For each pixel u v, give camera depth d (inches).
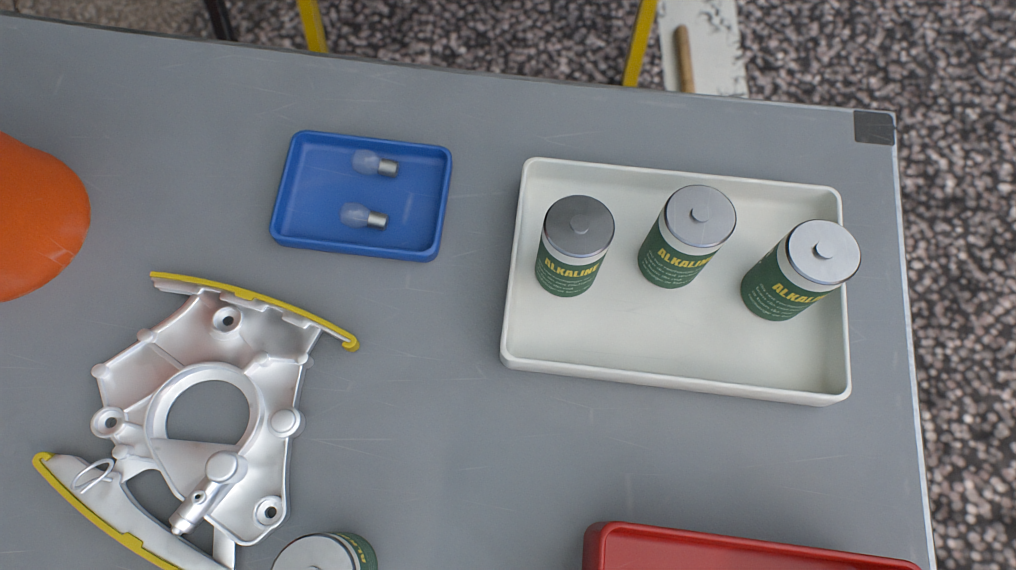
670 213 12.51
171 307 14.30
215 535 12.54
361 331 14.21
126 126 15.72
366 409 13.67
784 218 15.17
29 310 14.22
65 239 14.35
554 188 15.32
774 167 15.74
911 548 13.04
